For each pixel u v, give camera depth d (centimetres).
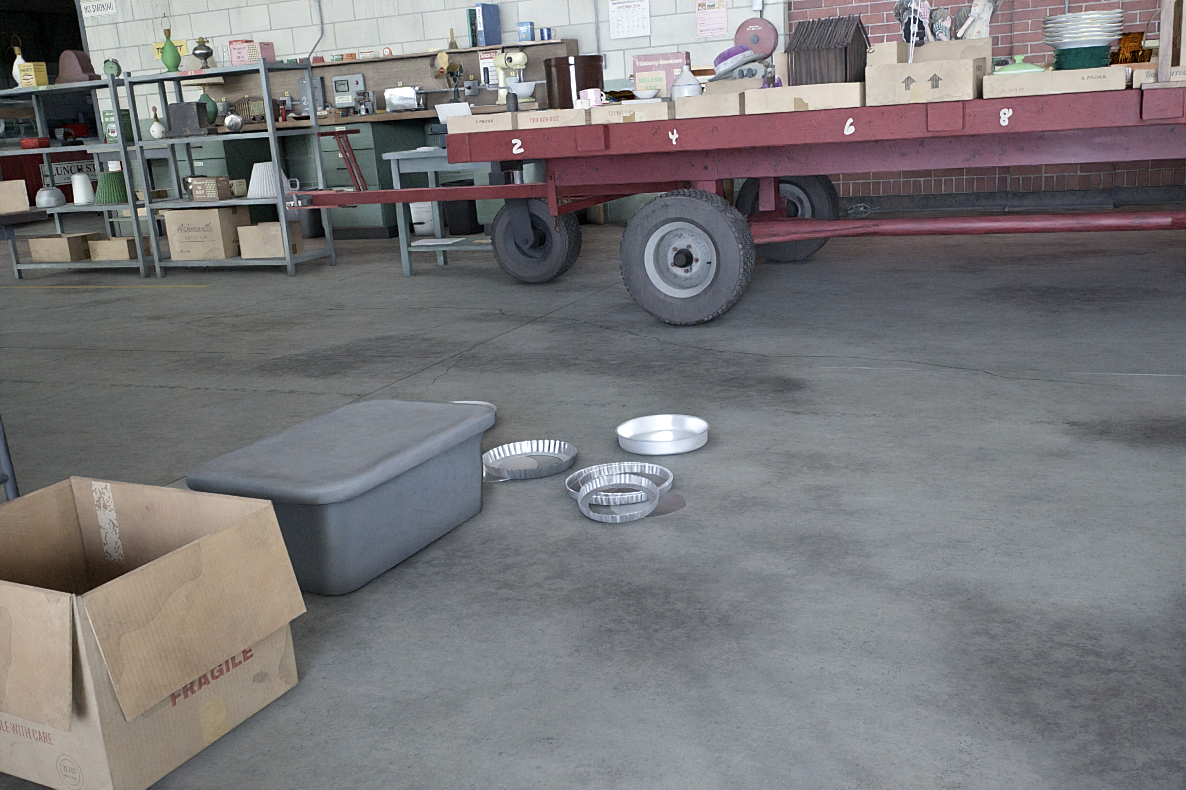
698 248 436.4
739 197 582.2
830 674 172.2
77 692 148.5
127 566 193.4
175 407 371.8
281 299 588.0
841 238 662.7
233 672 168.4
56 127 1702.7
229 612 162.9
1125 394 306.9
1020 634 180.1
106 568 196.1
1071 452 263.7
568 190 538.0
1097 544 211.9
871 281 511.3
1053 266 515.2
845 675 171.6
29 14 1653.2
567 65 458.8
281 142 939.2
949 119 354.6
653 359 389.7
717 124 388.5
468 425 239.0
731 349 396.1
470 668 182.3
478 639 192.2
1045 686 164.4
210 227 698.6
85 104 1750.3
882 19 745.3
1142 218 444.9
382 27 879.5
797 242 575.9
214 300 601.9
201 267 754.2
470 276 620.3
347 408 259.9
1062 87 342.9
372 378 392.5
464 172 883.9
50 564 191.8
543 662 182.5
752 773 148.6
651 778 149.2
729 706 165.3
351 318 515.5
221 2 931.7
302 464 220.7
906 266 545.5
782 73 414.6
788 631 186.8
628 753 155.3
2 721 158.4
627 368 379.3
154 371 431.3
